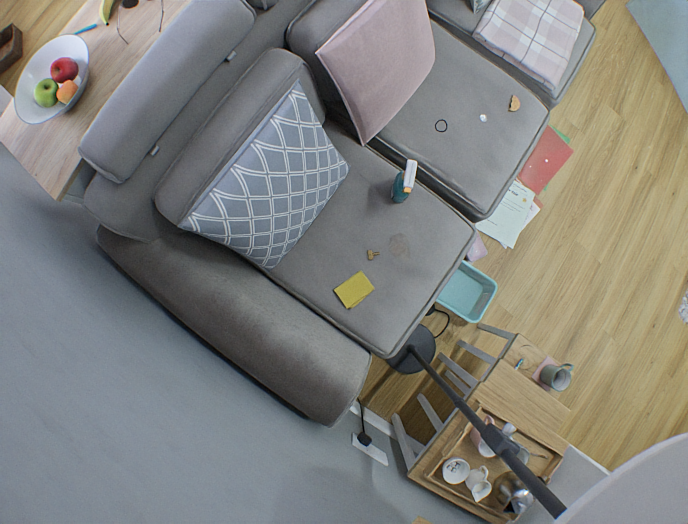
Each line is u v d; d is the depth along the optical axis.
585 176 1.608
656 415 1.553
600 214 1.600
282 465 0.762
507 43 1.142
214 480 0.571
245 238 0.877
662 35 1.524
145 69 0.717
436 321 1.581
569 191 1.605
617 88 1.631
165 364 0.824
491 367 1.157
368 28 0.802
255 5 0.794
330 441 1.048
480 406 1.004
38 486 0.313
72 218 1.176
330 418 0.966
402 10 0.828
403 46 0.888
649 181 1.608
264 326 0.987
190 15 0.719
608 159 1.613
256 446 0.769
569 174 1.609
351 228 1.138
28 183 1.101
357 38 0.800
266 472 0.698
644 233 1.596
